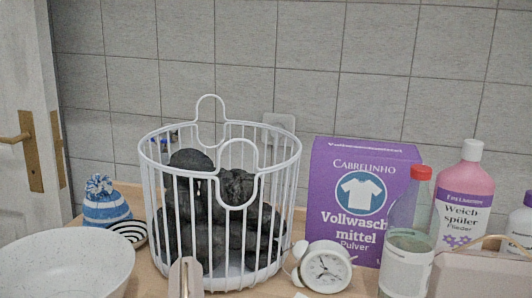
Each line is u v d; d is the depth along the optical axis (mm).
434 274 681
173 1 990
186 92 1054
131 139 1138
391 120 947
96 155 1183
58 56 1115
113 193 953
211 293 745
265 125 886
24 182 1040
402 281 640
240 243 742
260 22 953
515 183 920
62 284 732
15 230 1118
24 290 696
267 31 956
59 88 1146
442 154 942
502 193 934
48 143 983
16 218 1106
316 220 823
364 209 793
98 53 1082
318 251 726
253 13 951
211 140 1078
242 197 786
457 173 767
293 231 949
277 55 967
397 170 756
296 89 980
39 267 730
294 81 975
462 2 839
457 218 781
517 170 911
